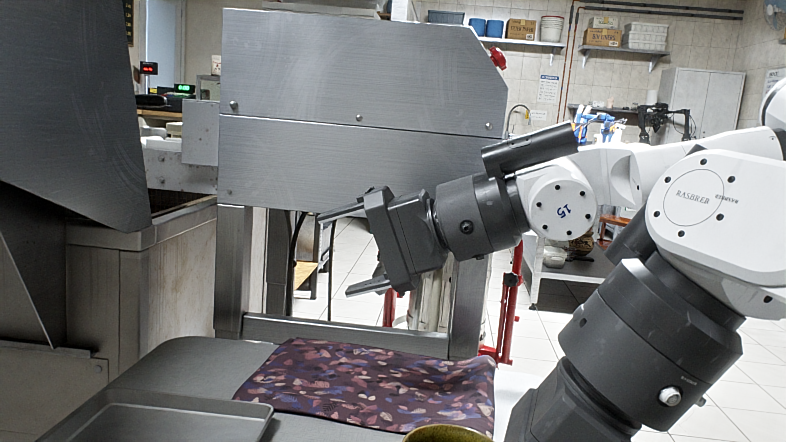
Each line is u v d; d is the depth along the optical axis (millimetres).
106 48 712
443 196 649
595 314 382
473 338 954
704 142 610
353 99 905
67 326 868
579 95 7002
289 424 687
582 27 6873
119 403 694
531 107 7069
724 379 2870
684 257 339
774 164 314
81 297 858
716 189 334
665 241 348
